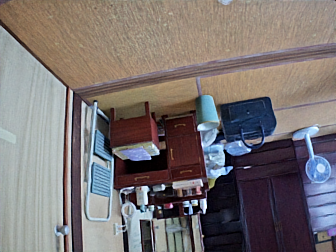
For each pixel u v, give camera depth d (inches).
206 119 79.11
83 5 44.74
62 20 47.31
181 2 46.85
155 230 93.84
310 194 133.76
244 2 47.87
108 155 83.56
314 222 128.43
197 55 62.99
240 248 126.29
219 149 125.82
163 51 60.25
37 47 53.19
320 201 131.39
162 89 76.75
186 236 91.18
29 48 53.02
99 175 75.73
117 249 83.48
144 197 85.75
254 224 129.03
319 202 131.33
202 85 76.88
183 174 84.92
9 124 44.88
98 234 72.37
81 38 52.81
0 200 39.35
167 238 92.11
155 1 46.03
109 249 77.44
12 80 47.24
